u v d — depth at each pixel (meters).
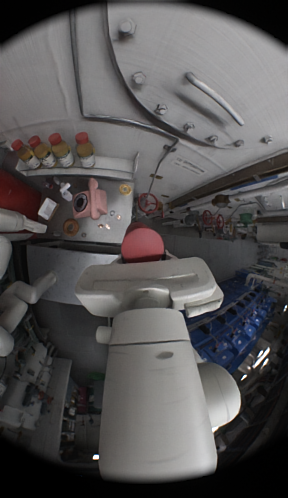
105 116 0.160
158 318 0.065
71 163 0.300
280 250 3.507
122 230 0.610
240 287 1.789
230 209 0.798
